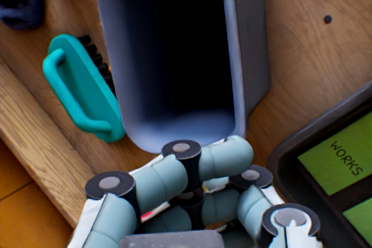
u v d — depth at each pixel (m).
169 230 0.130
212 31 0.463
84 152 0.667
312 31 0.412
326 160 0.452
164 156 0.129
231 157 0.132
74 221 0.602
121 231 0.100
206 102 0.457
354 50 0.398
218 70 0.479
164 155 0.129
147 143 0.401
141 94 0.402
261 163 0.504
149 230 0.126
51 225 0.694
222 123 0.400
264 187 0.140
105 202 0.105
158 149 0.394
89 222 0.101
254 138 0.495
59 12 0.576
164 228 0.128
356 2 0.380
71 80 0.558
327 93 0.429
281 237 0.114
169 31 0.421
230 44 0.317
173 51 0.431
